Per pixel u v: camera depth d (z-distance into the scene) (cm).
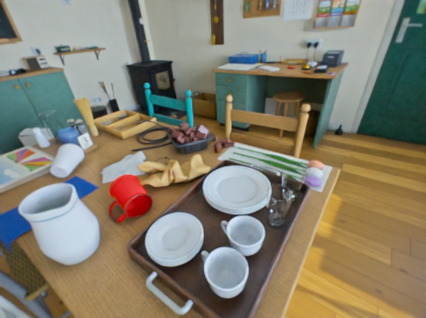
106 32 311.6
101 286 48.7
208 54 318.6
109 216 66.1
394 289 114.7
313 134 254.5
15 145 238.1
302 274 122.9
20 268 87.4
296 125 90.9
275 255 47.8
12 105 227.2
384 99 226.8
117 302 45.7
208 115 323.8
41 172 87.4
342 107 250.5
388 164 202.9
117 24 320.6
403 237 139.4
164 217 58.4
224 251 46.7
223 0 271.2
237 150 94.3
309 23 232.3
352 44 220.3
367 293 113.7
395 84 216.7
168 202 69.4
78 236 50.0
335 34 224.2
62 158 84.1
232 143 96.3
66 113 267.4
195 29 312.5
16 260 90.5
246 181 71.1
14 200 75.5
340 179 189.1
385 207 160.4
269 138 260.6
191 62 343.1
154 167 76.5
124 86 354.2
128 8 327.3
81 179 82.7
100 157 96.6
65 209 45.5
